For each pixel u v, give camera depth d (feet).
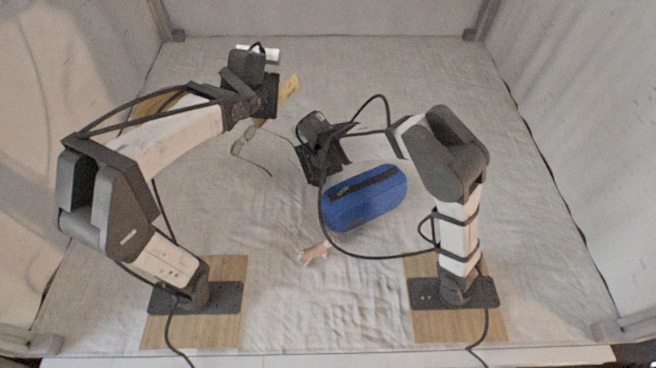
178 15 4.225
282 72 4.019
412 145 1.581
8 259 2.186
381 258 2.033
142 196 1.372
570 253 2.694
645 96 2.217
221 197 2.971
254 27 4.380
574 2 2.851
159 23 4.144
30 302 2.329
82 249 2.665
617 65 2.435
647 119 2.201
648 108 2.191
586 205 2.728
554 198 3.005
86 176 1.331
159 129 1.495
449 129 1.641
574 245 2.736
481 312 2.391
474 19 4.339
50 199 2.540
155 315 2.352
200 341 2.258
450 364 2.228
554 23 3.089
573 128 2.897
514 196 3.013
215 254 2.657
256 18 4.272
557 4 3.057
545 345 2.291
